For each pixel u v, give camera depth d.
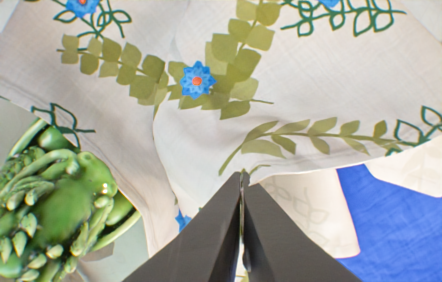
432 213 0.215
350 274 0.076
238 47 0.178
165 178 0.209
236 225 0.108
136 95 0.202
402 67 0.163
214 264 0.081
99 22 0.191
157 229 0.200
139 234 0.237
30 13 0.175
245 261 0.107
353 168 0.211
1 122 0.218
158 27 0.191
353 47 0.172
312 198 0.200
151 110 0.205
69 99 0.172
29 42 0.173
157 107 0.182
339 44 0.174
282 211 0.101
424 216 0.216
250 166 0.125
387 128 0.146
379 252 0.225
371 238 0.222
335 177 0.200
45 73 0.171
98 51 0.193
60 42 0.183
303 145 0.135
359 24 0.172
